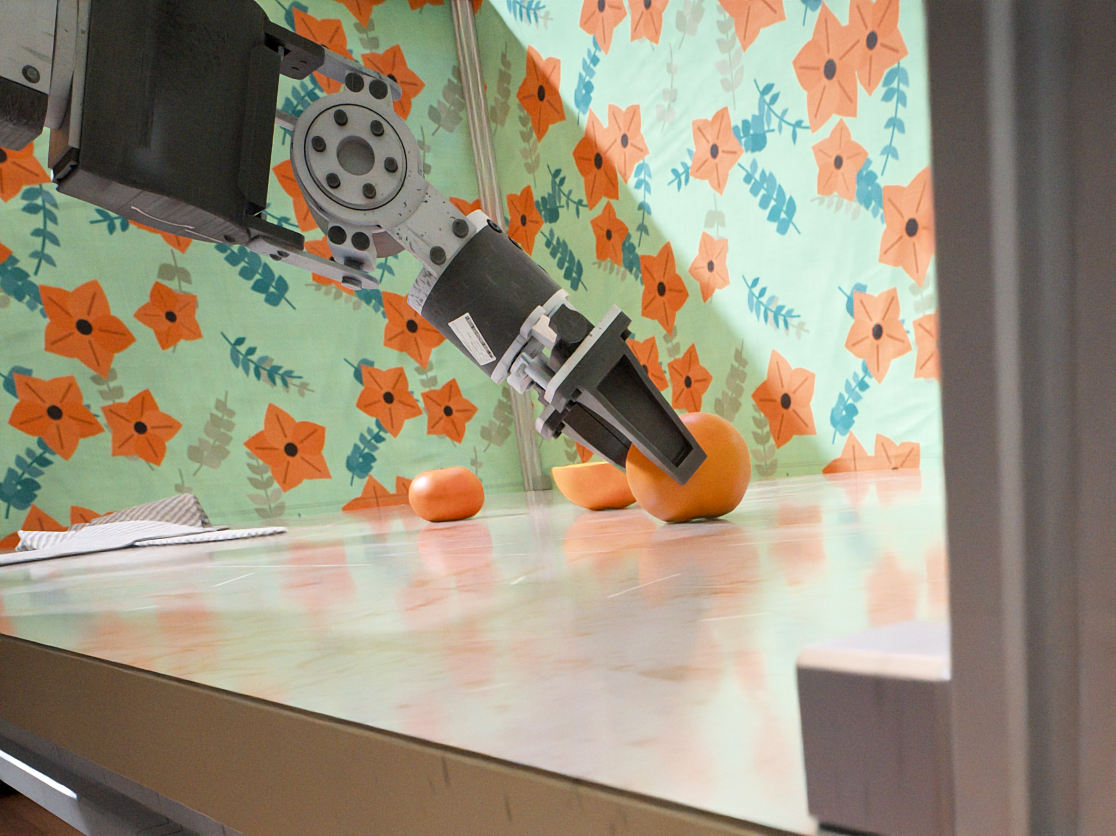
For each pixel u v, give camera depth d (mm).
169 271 1215
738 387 1233
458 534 679
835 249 1090
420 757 172
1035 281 83
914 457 1093
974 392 86
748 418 1235
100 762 318
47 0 425
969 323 84
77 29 444
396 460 1417
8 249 1118
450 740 166
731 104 1130
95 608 419
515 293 543
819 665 107
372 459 1397
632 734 160
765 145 1115
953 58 79
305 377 1327
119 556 778
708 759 144
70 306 1161
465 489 851
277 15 1243
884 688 102
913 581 293
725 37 1112
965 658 93
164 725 263
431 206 521
